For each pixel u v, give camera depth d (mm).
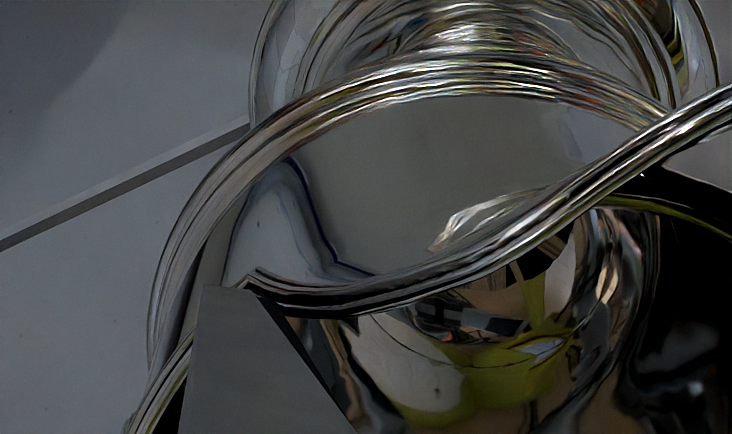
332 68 239
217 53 579
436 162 162
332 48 238
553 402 225
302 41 241
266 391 125
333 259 153
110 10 610
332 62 238
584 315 227
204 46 583
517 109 172
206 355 131
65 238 569
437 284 133
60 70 607
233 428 116
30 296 564
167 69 585
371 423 223
